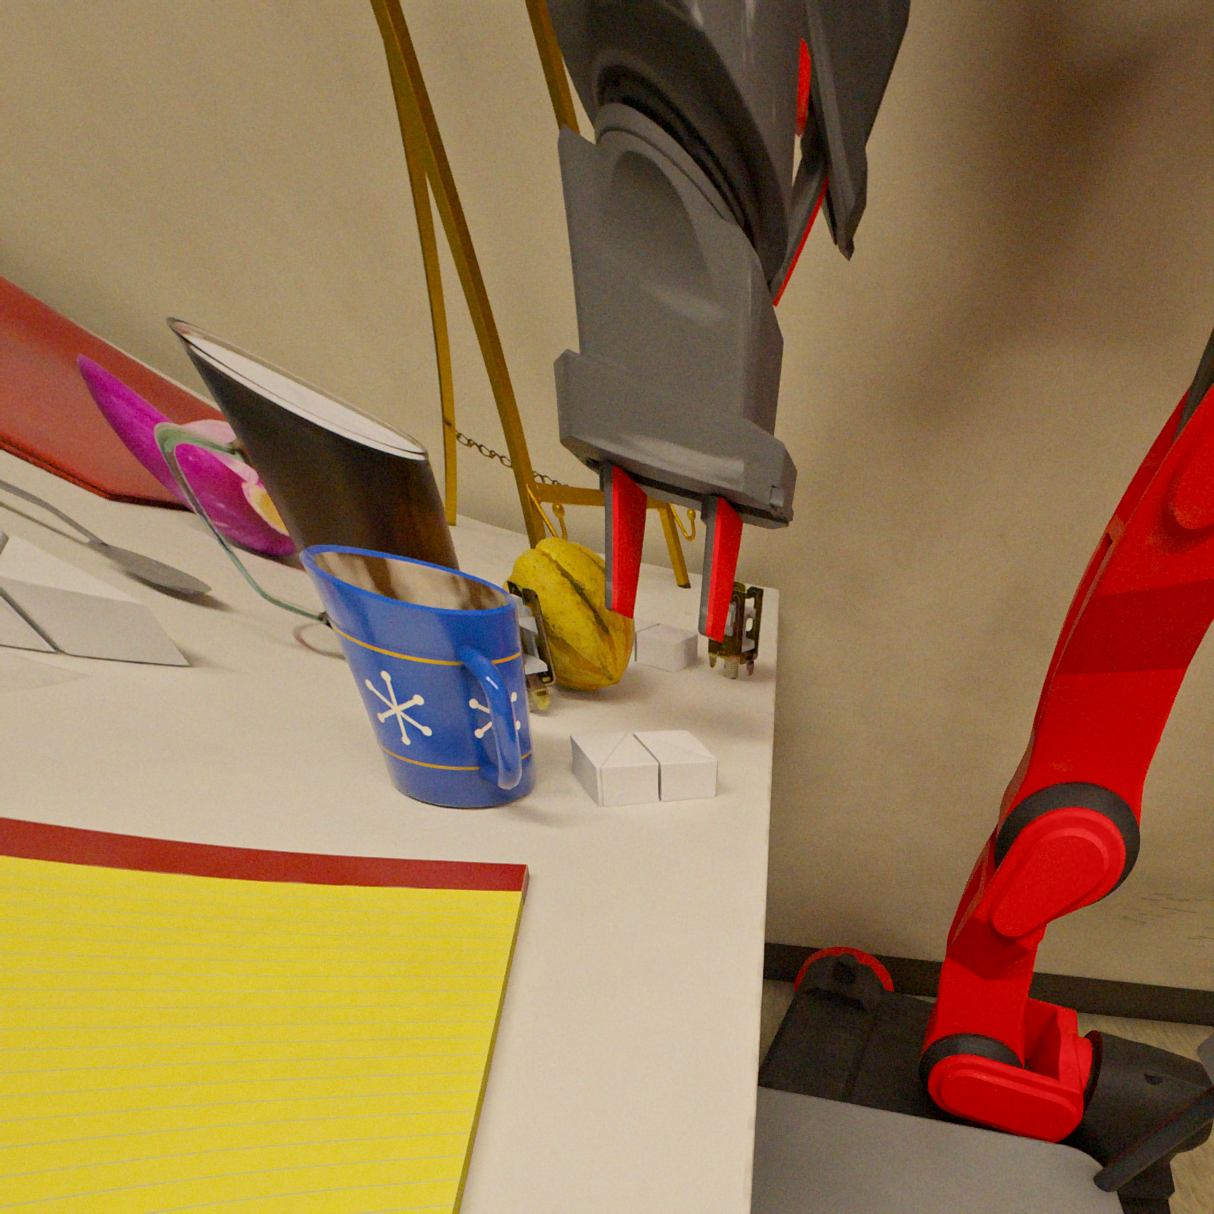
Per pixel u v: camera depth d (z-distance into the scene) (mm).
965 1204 569
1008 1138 632
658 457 348
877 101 657
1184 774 1199
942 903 1367
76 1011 231
